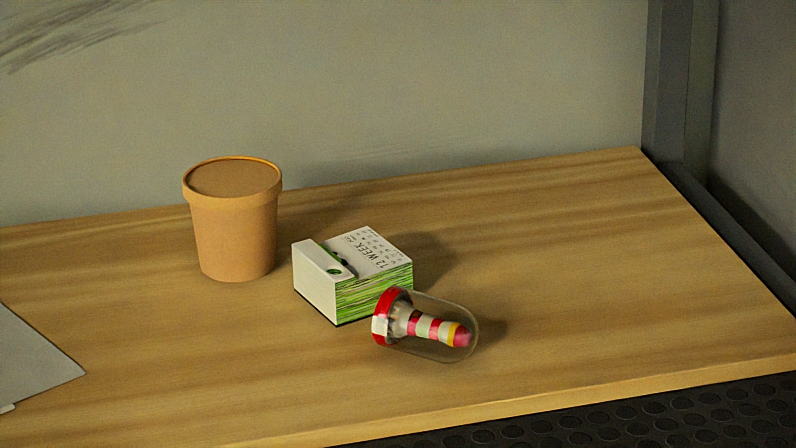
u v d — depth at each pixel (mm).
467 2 1882
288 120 1892
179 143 1871
